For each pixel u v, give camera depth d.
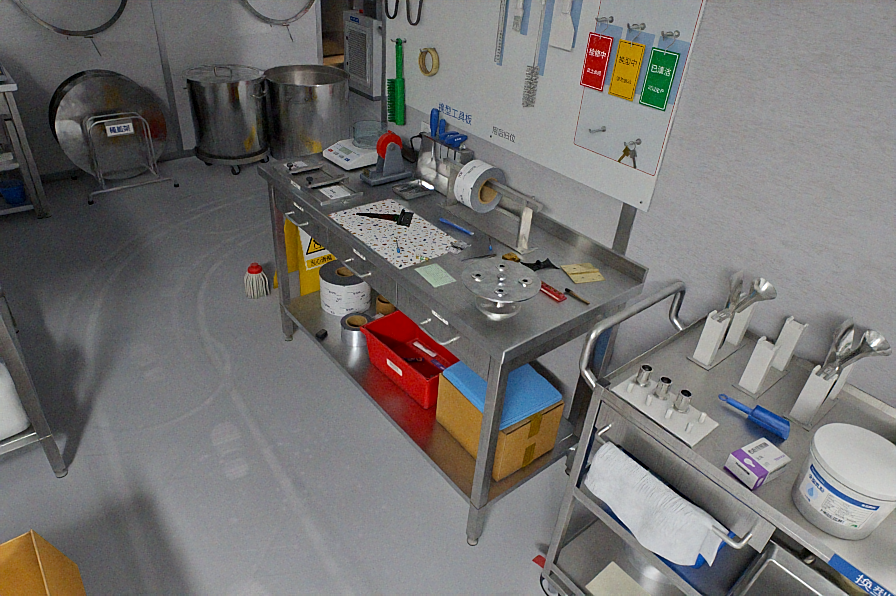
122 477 2.070
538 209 1.766
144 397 2.400
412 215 2.016
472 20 1.958
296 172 2.209
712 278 1.582
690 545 1.171
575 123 1.761
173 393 2.430
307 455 2.210
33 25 3.571
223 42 4.309
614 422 1.306
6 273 3.070
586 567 1.686
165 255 3.324
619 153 1.674
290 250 2.991
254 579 1.797
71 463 2.104
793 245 1.392
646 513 1.218
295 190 2.132
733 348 1.488
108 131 3.670
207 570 1.810
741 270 1.395
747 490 1.093
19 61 3.610
